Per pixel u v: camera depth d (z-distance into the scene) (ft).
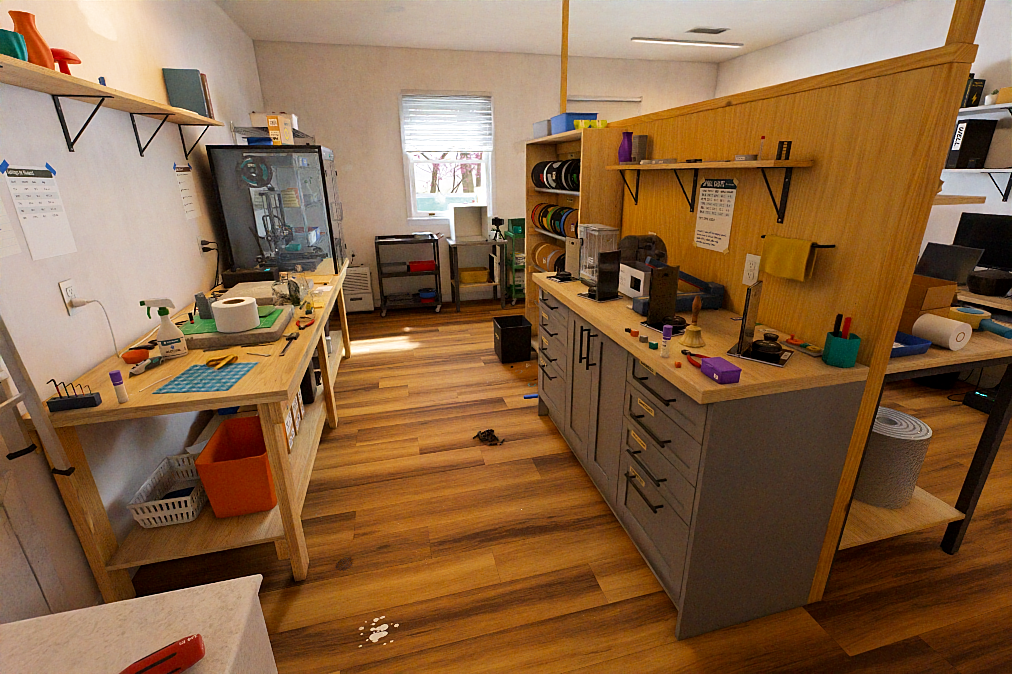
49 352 4.703
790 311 5.060
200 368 5.200
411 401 9.946
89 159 5.622
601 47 14.938
